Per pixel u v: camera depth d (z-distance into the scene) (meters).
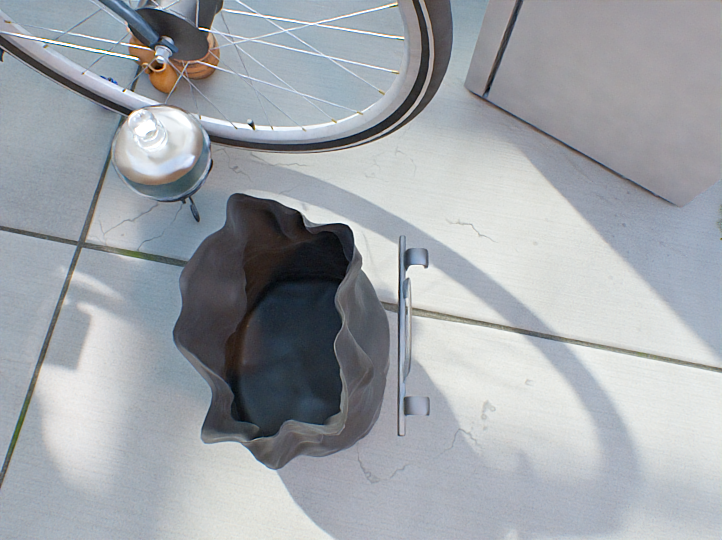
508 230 1.097
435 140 1.147
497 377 1.025
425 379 1.024
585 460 0.988
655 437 0.998
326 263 0.973
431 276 1.073
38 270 1.076
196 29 0.736
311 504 0.969
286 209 0.762
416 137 1.148
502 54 1.041
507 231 1.097
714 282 1.071
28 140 1.146
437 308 1.057
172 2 0.726
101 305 1.058
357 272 0.769
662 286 1.069
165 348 1.037
